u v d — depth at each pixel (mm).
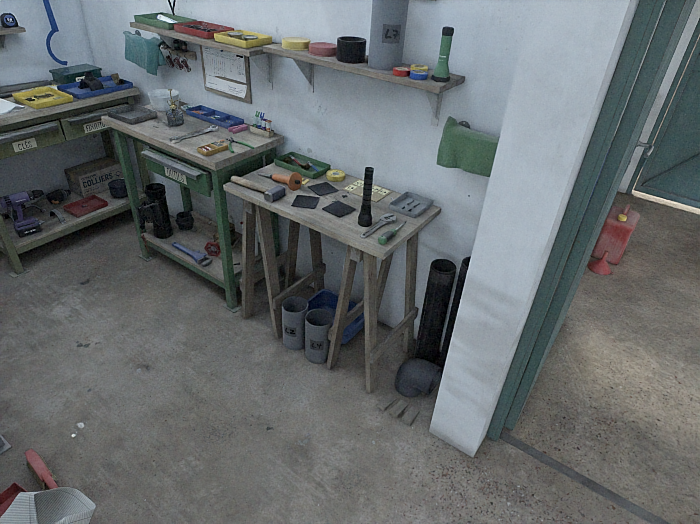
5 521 1414
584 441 2039
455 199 1984
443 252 2139
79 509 1507
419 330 2258
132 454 1880
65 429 1954
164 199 2691
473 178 1895
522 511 1778
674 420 2154
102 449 1891
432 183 2014
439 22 1704
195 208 3150
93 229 3168
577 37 1094
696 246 3405
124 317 2505
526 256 1411
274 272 2266
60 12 2826
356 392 2187
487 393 1744
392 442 1986
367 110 2042
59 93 2661
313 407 2107
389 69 1742
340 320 2094
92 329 2422
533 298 1594
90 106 2713
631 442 2048
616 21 1039
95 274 2784
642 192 3985
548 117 1206
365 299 1918
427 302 2136
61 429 1953
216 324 2499
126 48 2673
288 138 2383
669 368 2416
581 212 1391
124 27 2749
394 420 2075
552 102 1185
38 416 1997
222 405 2090
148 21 2319
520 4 1531
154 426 1987
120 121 2406
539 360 1807
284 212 1926
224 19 2283
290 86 2229
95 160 3257
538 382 2294
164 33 2259
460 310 1646
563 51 1122
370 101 2014
